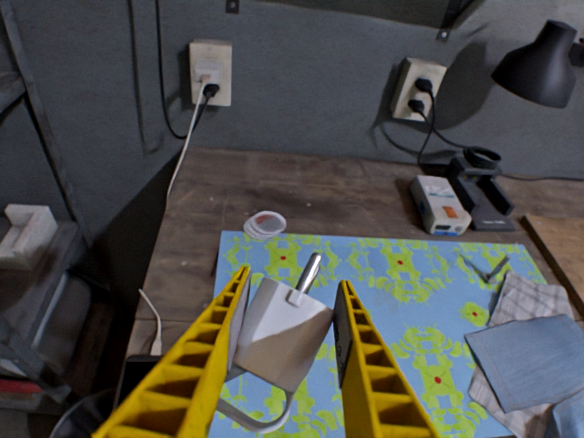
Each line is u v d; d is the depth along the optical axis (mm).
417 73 639
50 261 802
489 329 504
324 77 678
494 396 431
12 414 983
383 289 542
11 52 589
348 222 647
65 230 876
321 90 698
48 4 548
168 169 821
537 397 427
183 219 602
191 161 723
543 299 550
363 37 625
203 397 84
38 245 787
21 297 723
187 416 74
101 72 645
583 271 605
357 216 663
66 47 604
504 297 540
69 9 558
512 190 801
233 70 660
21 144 745
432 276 573
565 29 475
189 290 502
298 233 612
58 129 725
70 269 1057
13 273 763
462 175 721
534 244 670
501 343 483
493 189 728
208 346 100
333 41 628
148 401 78
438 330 499
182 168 703
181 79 667
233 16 590
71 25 577
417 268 582
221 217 616
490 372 452
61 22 572
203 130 751
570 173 879
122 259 1053
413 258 597
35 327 694
